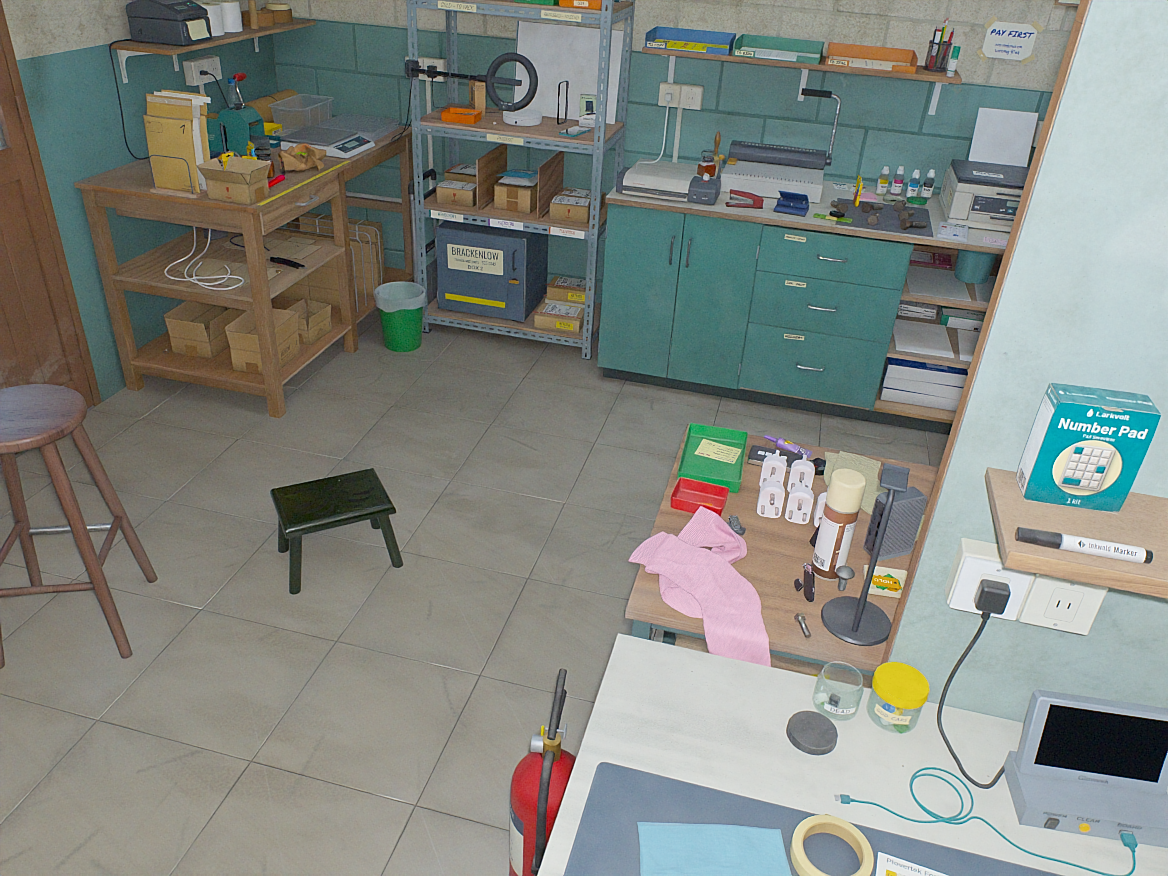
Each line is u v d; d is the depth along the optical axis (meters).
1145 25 0.875
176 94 2.944
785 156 3.588
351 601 2.543
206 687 2.247
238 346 3.332
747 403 3.678
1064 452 1.034
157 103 2.927
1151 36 0.878
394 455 3.197
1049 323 1.033
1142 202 0.950
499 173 3.936
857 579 1.569
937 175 3.617
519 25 3.721
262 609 2.496
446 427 3.381
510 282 3.857
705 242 3.354
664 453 3.312
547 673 2.351
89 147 3.123
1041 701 1.156
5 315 2.926
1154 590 0.954
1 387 2.961
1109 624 1.203
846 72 3.281
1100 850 1.137
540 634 2.473
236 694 2.233
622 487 3.107
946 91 3.465
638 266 3.465
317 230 4.169
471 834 1.941
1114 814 1.141
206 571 2.616
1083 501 1.060
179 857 1.858
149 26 3.136
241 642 2.384
